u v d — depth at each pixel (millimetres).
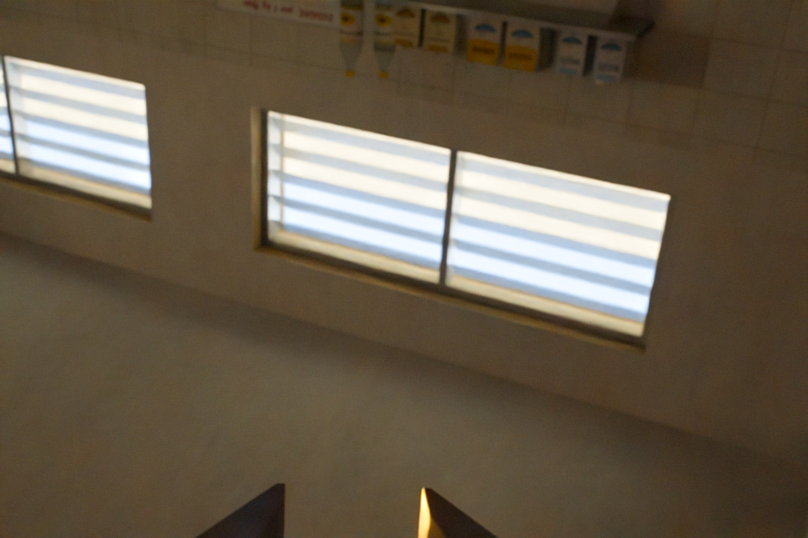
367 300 3764
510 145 3254
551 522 2935
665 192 3097
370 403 3437
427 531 161
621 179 3141
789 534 2957
